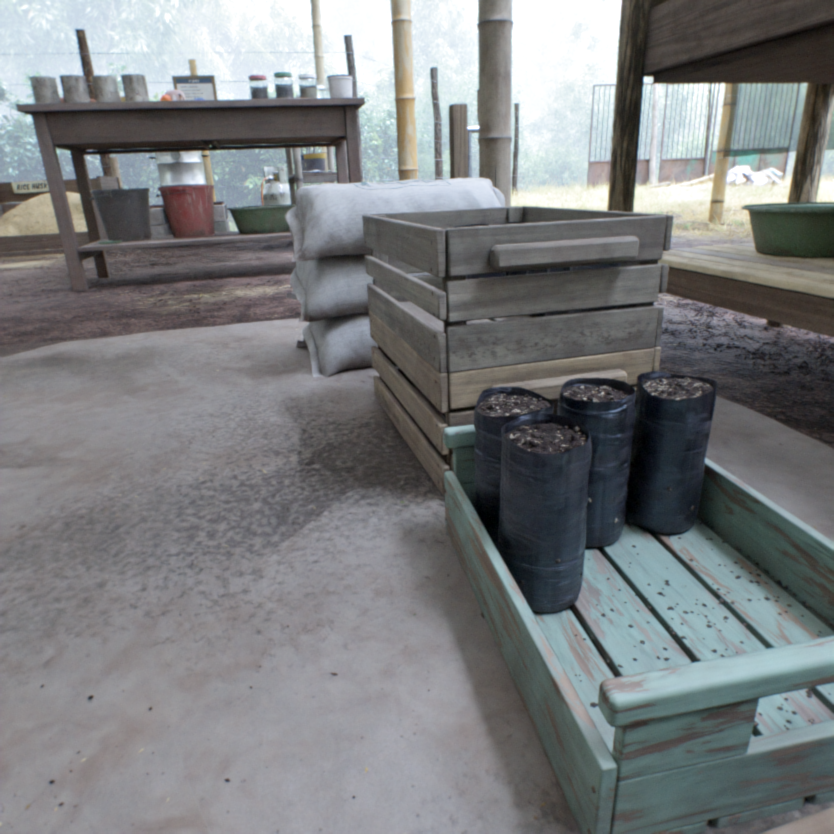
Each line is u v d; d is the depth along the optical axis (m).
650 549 0.708
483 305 0.764
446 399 0.796
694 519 0.734
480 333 0.776
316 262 1.403
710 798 0.400
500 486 0.605
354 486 0.906
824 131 1.512
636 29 1.322
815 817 0.278
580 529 0.585
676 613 0.604
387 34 45.478
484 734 0.494
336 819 0.432
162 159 4.957
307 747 0.489
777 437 1.011
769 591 0.629
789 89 4.008
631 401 0.661
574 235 0.764
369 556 0.737
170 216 3.059
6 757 0.490
